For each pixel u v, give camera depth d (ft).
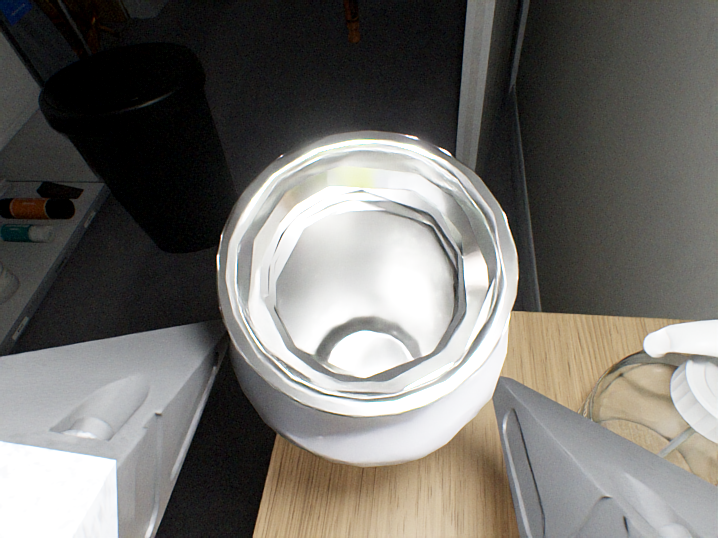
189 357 0.306
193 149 4.149
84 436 0.201
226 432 3.840
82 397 0.231
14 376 0.238
